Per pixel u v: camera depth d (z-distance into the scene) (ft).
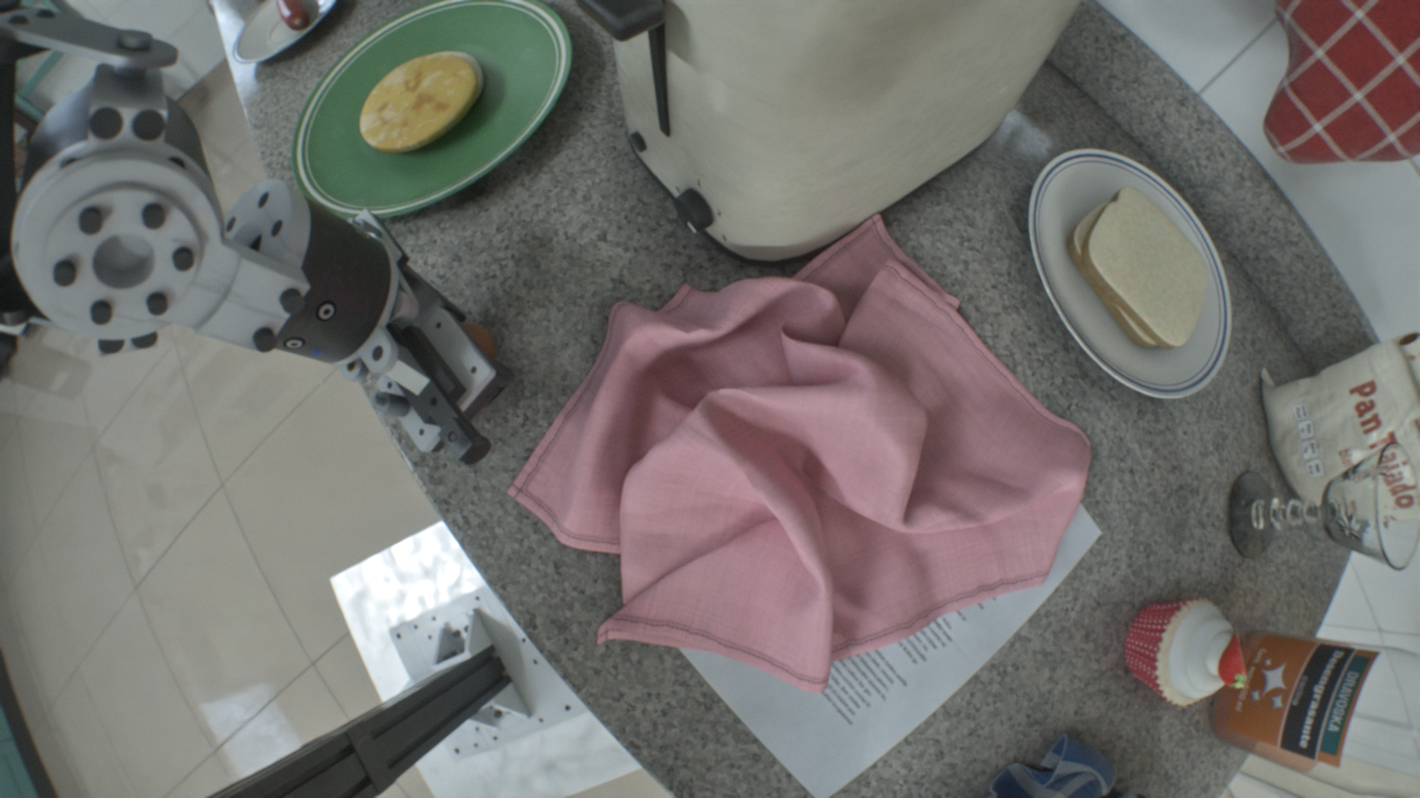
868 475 0.800
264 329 0.401
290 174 1.050
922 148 0.802
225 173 4.458
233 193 4.385
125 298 0.262
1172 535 0.888
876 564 0.858
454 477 0.892
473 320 0.963
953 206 1.048
